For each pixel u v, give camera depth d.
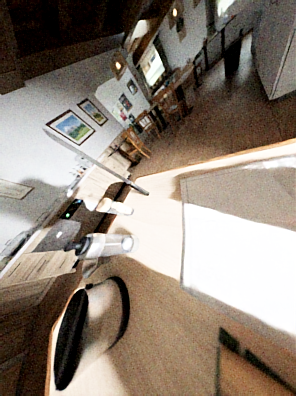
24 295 1.547
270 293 0.106
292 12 0.636
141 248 0.244
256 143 0.882
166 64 4.226
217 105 1.736
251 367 0.087
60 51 1.623
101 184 1.847
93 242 0.170
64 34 1.618
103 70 2.465
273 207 0.141
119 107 4.326
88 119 2.221
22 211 1.526
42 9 1.363
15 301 1.481
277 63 0.819
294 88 0.855
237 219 0.159
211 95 2.166
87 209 1.668
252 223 0.145
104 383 0.147
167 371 0.118
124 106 4.232
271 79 0.928
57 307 1.320
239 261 0.132
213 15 3.061
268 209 0.143
